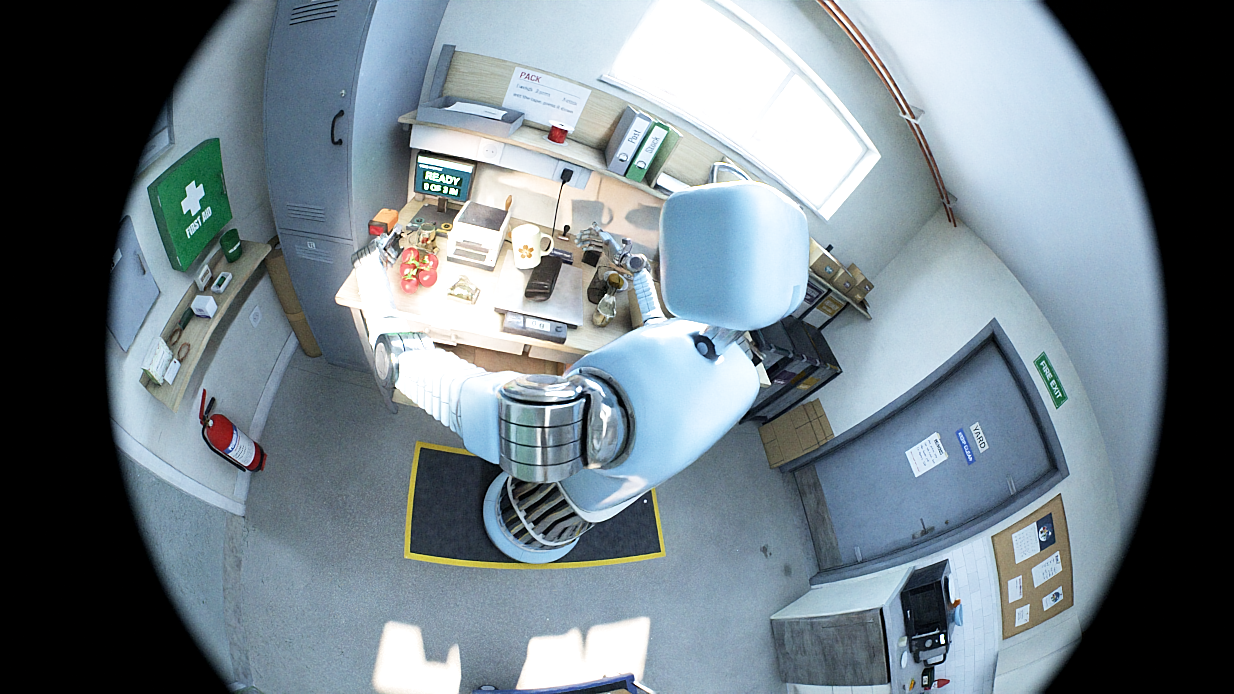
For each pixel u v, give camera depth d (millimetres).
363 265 431
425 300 768
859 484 1786
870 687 571
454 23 510
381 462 1062
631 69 2826
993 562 562
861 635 820
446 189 895
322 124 362
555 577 1165
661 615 1227
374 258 445
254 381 642
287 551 492
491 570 1048
